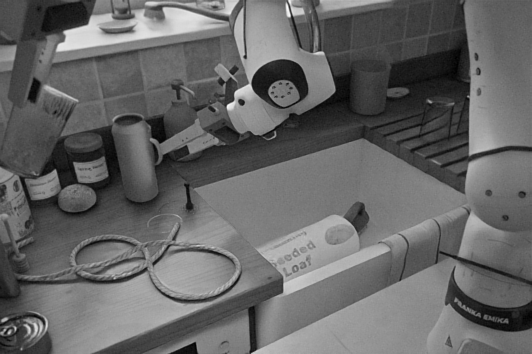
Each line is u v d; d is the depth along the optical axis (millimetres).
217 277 904
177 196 1115
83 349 771
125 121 1047
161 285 872
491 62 553
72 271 893
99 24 1190
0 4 528
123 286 883
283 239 1230
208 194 1256
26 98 635
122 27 1172
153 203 1092
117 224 1029
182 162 1237
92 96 1167
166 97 1263
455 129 1399
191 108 1204
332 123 1423
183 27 1222
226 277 904
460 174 1215
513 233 668
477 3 539
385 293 940
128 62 1173
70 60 1089
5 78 1055
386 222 1484
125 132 996
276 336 989
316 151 1372
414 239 1066
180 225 1028
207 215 1058
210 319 863
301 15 1332
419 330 868
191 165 1225
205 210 1072
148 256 920
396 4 1506
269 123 977
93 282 891
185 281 895
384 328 871
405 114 1476
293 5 1398
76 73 1125
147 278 900
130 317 825
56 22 557
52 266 924
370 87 1418
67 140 1099
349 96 1554
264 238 1428
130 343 793
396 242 1048
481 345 735
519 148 525
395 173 1389
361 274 1029
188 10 1248
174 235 996
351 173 1493
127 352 798
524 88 540
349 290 1034
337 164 1445
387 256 1047
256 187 1327
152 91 1237
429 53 1675
